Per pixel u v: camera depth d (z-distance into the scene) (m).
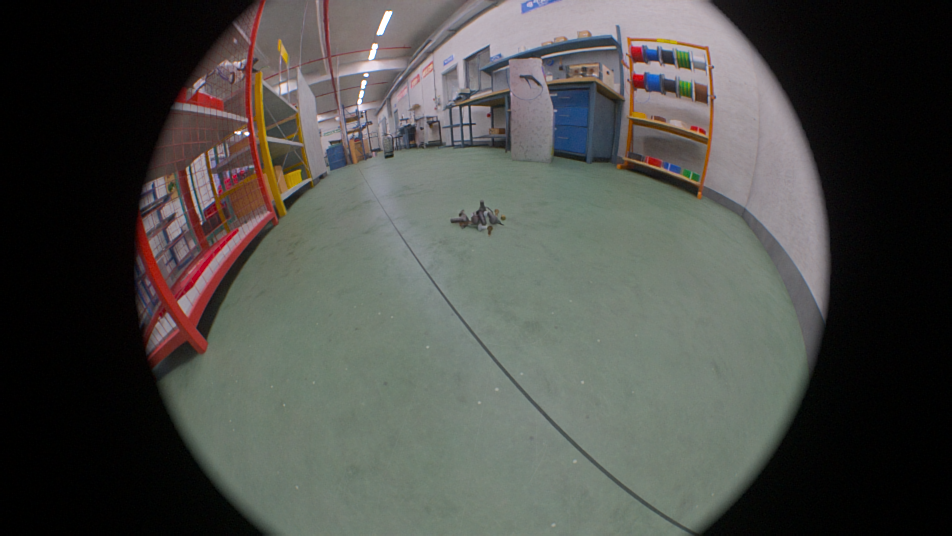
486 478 0.103
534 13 1.325
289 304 0.262
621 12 0.615
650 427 0.110
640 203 0.638
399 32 2.668
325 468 0.085
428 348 0.213
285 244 0.481
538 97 1.112
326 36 1.344
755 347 0.105
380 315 0.253
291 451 0.084
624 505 0.055
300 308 0.257
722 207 0.886
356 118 3.797
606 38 0.908
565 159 1.666
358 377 0.177
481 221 0.462
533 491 0.090
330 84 4.439
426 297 0.281
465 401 0.164
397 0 1.355
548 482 0.094
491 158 1.594
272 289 0.295
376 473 0.097
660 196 0.781
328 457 0.096
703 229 0.470
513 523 0.066
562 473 0.099
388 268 0.343
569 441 0.122
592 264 0.328
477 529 0.062
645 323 0.214
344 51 2.666
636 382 0.154
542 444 0.124
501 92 1.862
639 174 1.370
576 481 0.090
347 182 1.341
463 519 0.070
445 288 0.296
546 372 0.183
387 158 3.104
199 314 0.130
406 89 5.705
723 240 0.405
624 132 1.574
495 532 0.059
